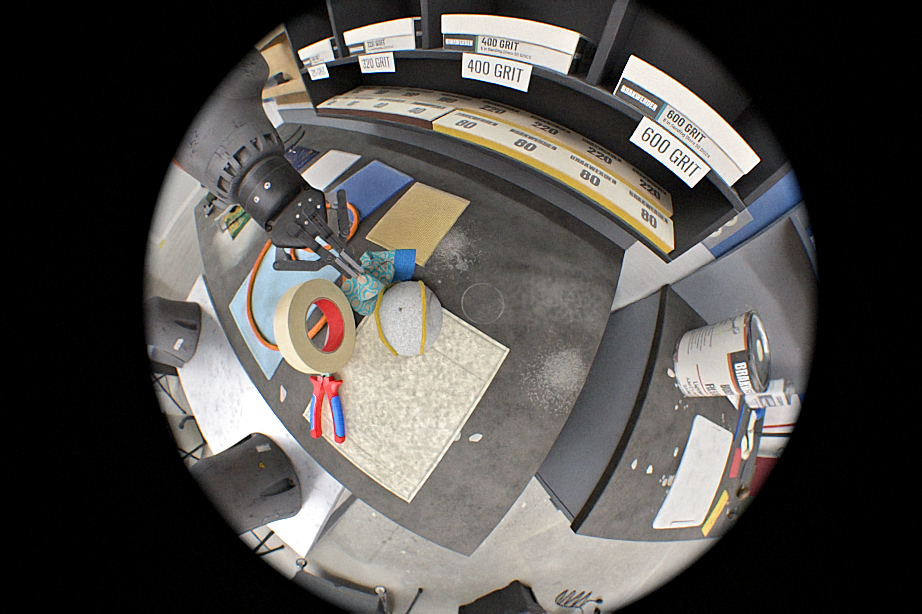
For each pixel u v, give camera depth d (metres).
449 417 0.286
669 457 0.269
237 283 0.318
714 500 0.201
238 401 0.291
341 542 0.635
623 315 0.594
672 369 0.339
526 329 0.347
